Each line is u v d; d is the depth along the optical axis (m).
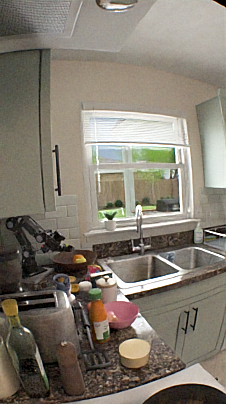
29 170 0.330
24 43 0.264
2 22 0.185
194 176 1.732
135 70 1.477
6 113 0.306
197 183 1.749
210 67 1.341
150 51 1.230
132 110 1.485
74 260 1.401
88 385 0.462
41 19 0.202
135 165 1.642
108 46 0.308
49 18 0.203
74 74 1.367
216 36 0.880
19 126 0.315
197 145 1.707
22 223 1.213
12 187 0.327
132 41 1.107
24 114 0.314
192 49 1.120
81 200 1.515
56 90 1.356
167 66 1.446
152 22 0.866
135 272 1.514
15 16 0.180
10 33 0.219
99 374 0.505
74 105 1.407
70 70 1.354
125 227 1.642
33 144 0.326
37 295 0.634
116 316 0.790
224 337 1.327
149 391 0.426
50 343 0.530
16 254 0.694
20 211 0.335
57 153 0.684
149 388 0.437
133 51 1.244
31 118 0.318
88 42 0.291
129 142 1.520
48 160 0.337
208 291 1.181
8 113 0.307
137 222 1.341
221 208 1.858
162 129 1.576
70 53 1.239
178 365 0.498
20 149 0.322
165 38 1.033
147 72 1.505
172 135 1.605
